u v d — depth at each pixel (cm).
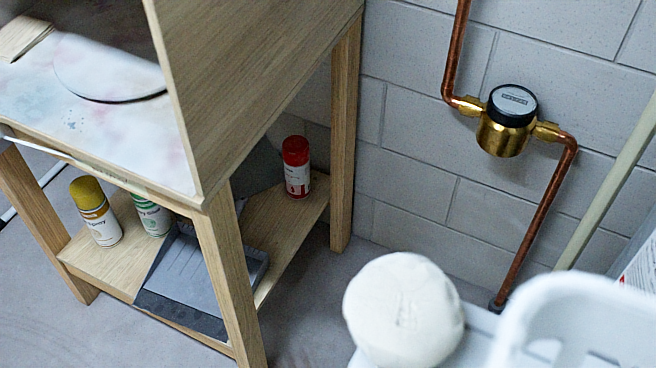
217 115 76.2
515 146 108.1
